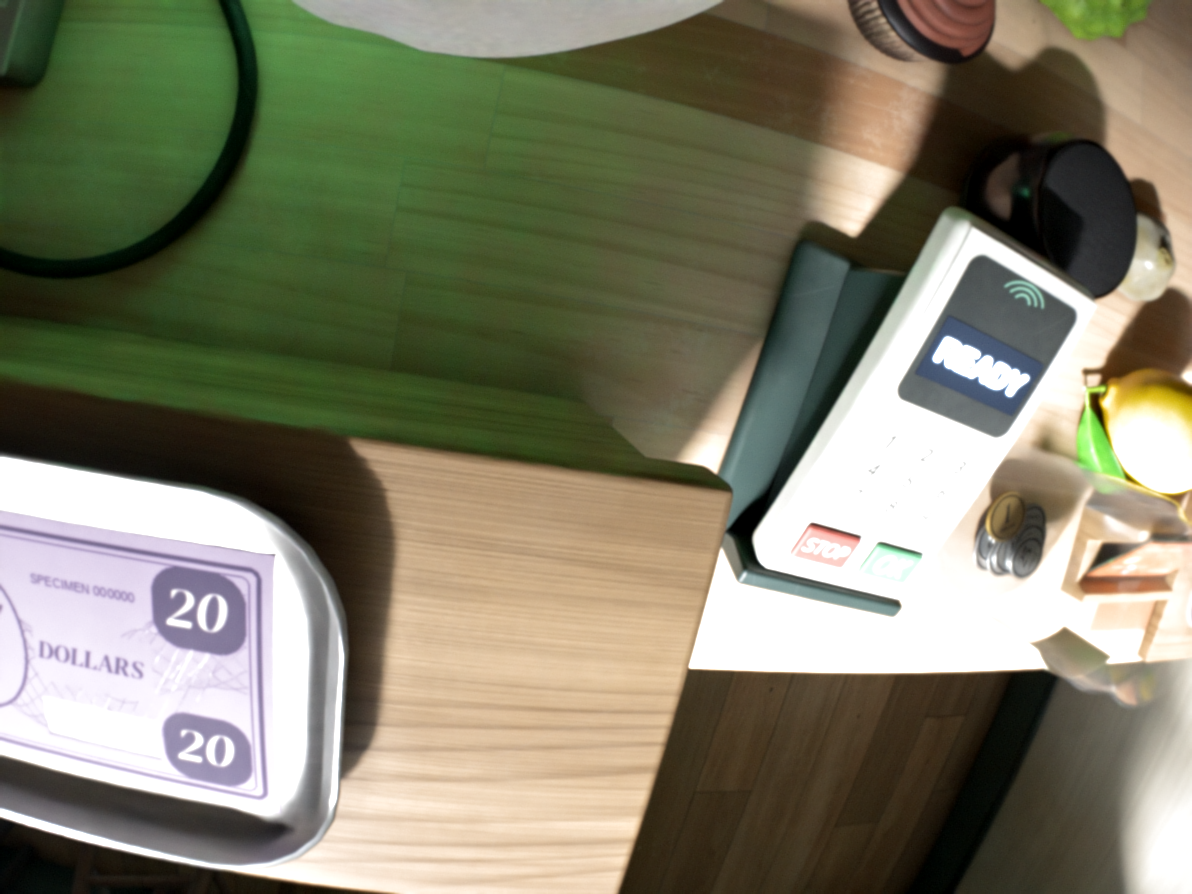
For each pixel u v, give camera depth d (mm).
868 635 378
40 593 150
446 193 302
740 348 335
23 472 144
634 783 190
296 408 171
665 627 182
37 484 147
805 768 1524
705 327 330
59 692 155
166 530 155
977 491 296
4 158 265
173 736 160
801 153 322
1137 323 374
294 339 304
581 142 307
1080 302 252
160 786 162
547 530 172
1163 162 358
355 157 293
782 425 332
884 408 273
